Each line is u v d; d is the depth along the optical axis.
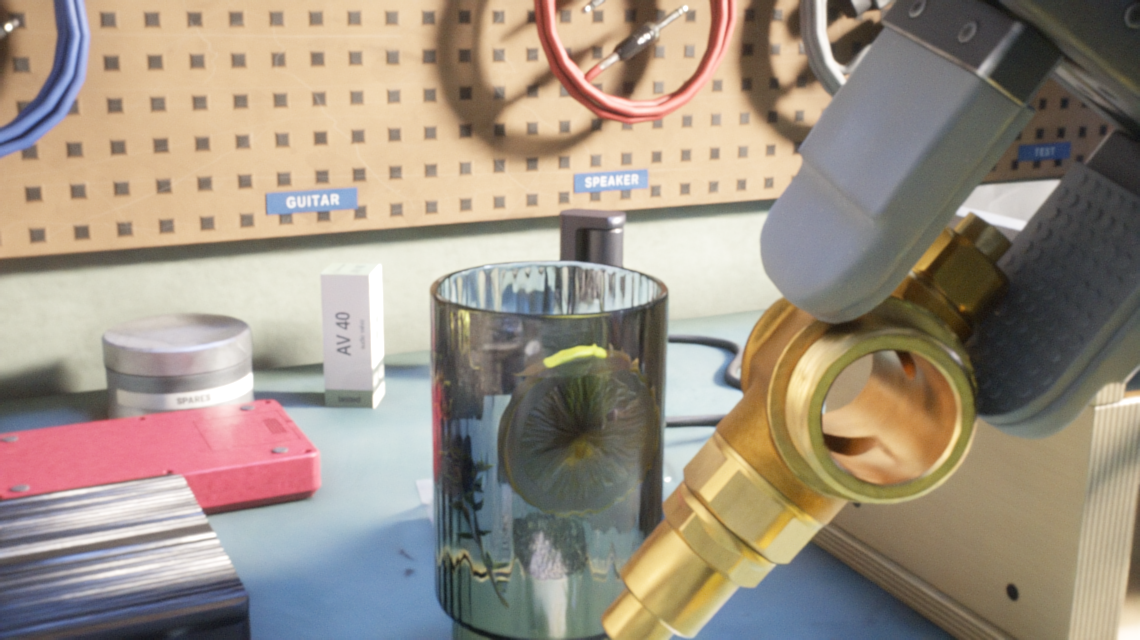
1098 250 0.247
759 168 0.989
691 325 0.981
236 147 0.814
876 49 0.244
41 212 0.773
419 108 0.860
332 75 0.830
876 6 0.960
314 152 0.836
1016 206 0.602
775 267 0.243
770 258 0.246
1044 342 0.247
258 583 0.559
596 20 0.901
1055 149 1.116
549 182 0.914
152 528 0.507
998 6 0.226
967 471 0.506
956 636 0.515
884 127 0.229
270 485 0.633
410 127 0.860
